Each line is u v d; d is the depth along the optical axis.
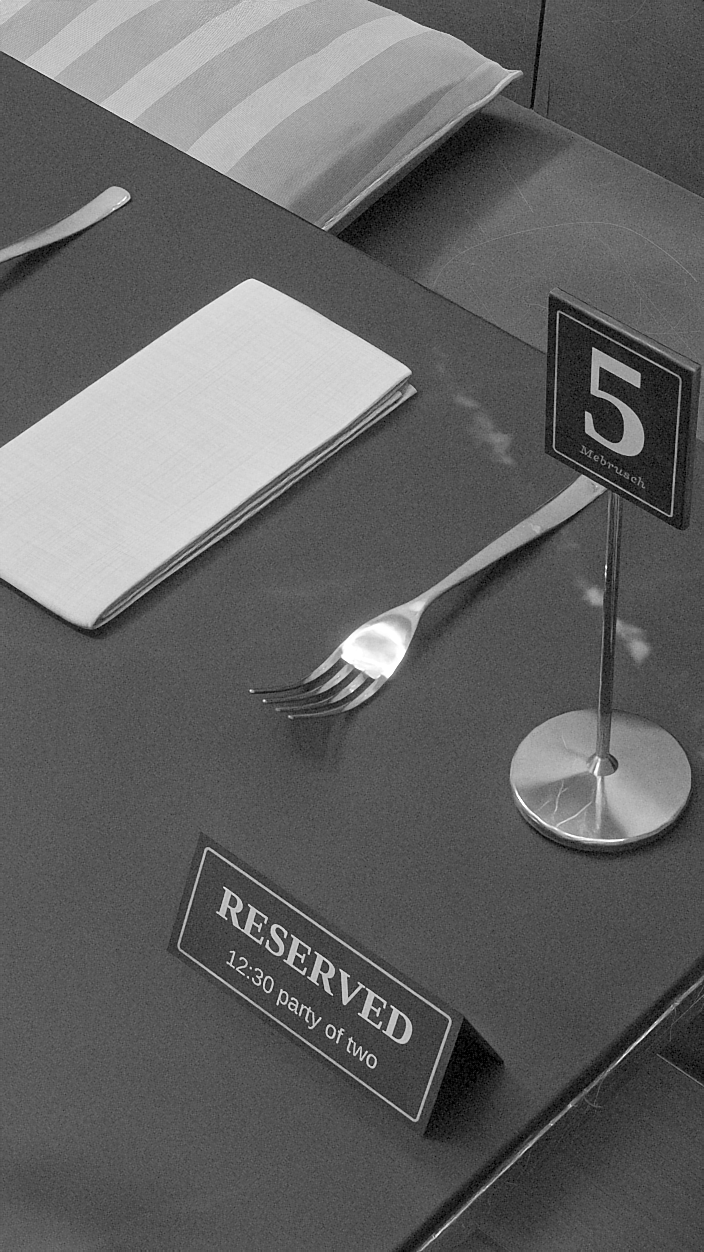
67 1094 1.058
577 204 1.843
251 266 1.366
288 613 1.216
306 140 1.747
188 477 1.262
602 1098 1.075
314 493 1.264
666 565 1.230
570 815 1.130
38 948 1.103
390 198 1.851
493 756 1.161
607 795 1.134
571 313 1.005
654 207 1.840
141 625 1.214
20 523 1.243
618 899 1.112
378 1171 1.033
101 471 1.265
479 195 1.851
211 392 1.297
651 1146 1.601
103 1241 1.017
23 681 1.194
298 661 1.198
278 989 1.070
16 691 1.190
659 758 1.148
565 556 1.235
